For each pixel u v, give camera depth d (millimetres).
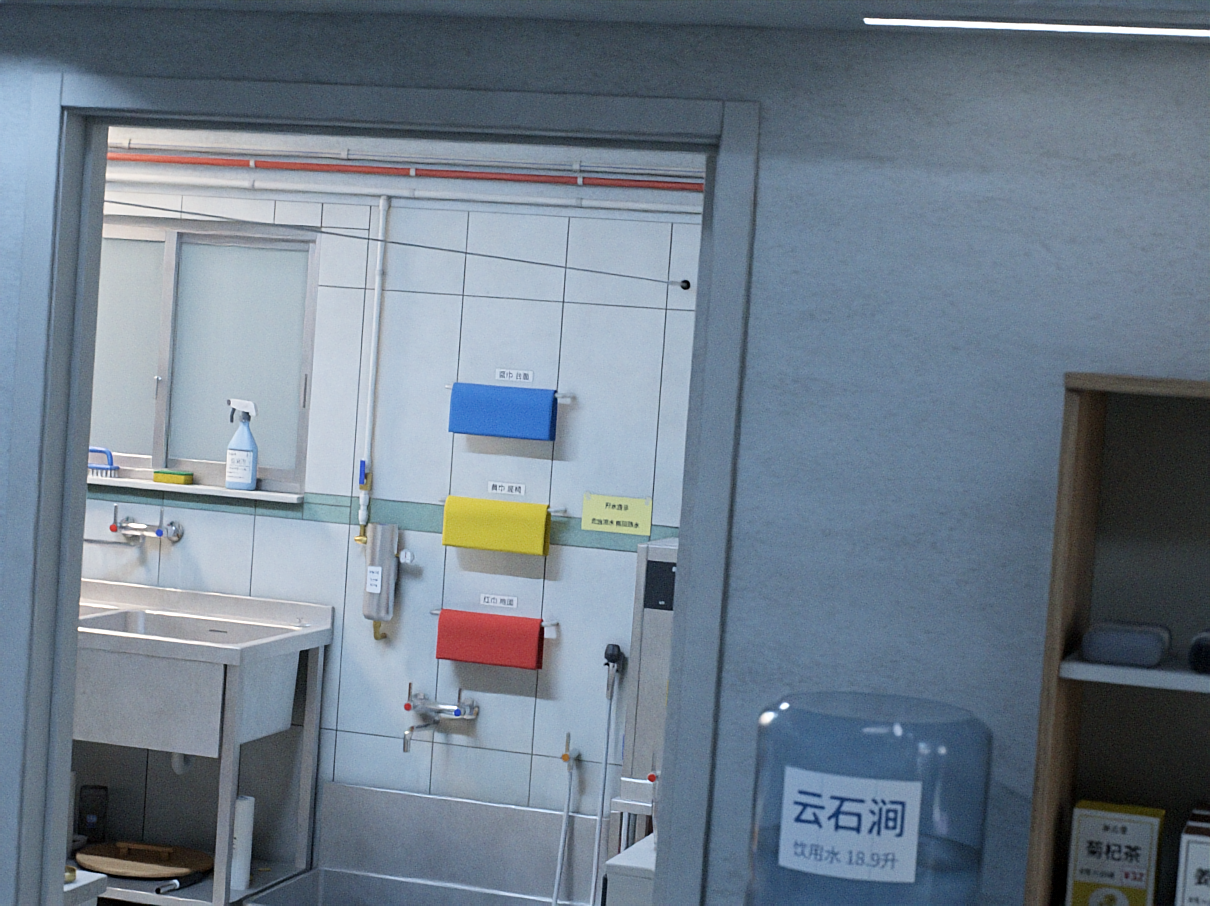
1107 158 2948
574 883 7063
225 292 7453
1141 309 2942
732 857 3106
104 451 7474
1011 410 2990
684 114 3088
